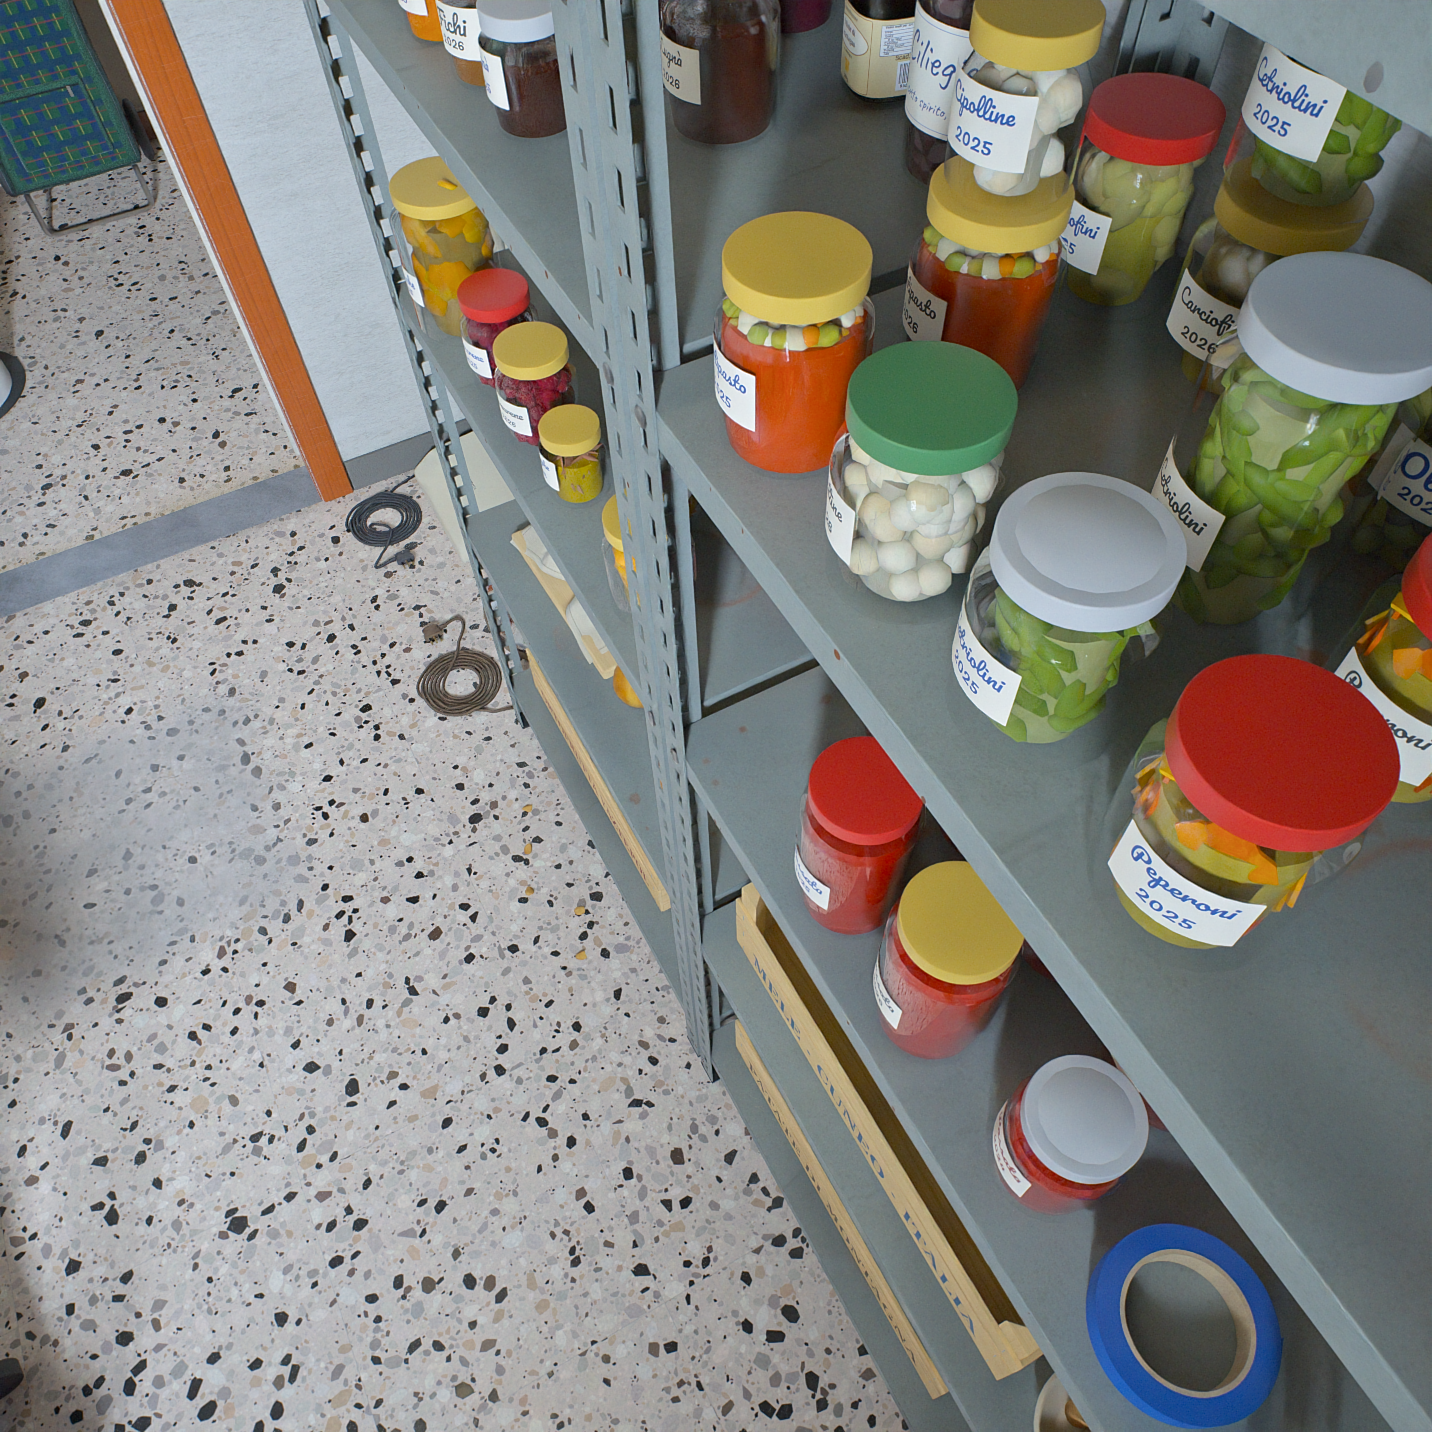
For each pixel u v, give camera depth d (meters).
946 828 0.530
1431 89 0.201
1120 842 0.438
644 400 0.665
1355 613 0.567
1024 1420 1.035
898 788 0.764
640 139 0.567
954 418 0.484
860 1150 1.173
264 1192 1.655
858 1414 1.483
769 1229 1.613
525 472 1.182
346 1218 1.633
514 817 2.005
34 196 3.176
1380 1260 0.400
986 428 0.480
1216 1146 0.425
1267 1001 0.455
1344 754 0.385
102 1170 1.678
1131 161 0.620
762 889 0.917
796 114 0.850
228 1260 1.604
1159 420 0.650
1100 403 0.660
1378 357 0.426
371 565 2.355
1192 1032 0.448
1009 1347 0.968
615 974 1.835
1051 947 0.482
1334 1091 0.434
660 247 0.620
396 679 2.185
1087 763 0.520
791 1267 1.584
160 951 1.874
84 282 2.940
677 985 1.697
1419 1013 0.451
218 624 2.273
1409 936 0.469
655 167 0.583
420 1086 1.739
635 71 0.553
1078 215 0.657
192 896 1.930
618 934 1.874
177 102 1.768
